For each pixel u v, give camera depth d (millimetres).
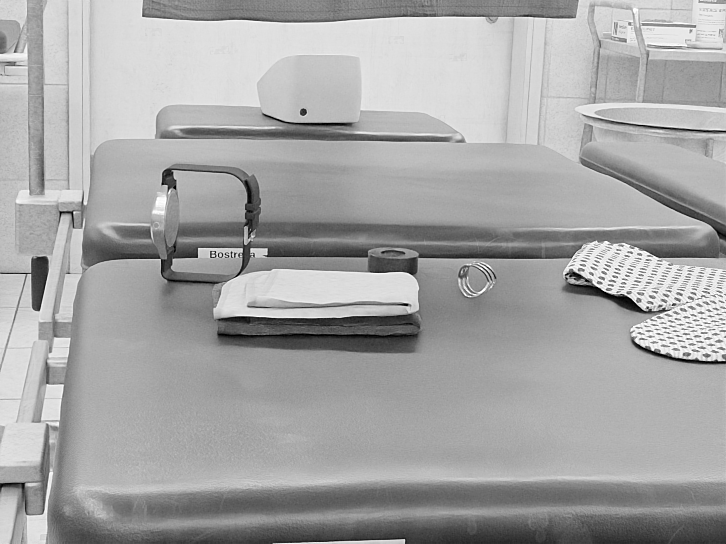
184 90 4522
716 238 1081
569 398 643
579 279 869
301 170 1261
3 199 4344
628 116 2362
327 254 1016
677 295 827
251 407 606
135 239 992
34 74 1344
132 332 726
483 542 525
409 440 573
